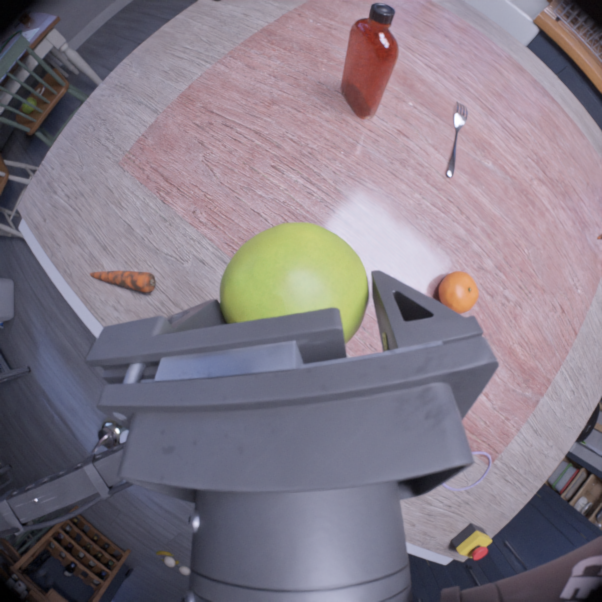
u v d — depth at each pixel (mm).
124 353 72
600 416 1106
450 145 407
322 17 391
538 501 994
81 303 430
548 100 392
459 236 416
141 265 423
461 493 442
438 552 452
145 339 75
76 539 1240
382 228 416
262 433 52
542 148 402
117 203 417
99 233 420
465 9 380
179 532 1340
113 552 1283
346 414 52
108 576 1128
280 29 394
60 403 1302
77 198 416
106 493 194
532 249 415
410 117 405
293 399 53
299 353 70
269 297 98
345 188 414
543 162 404
